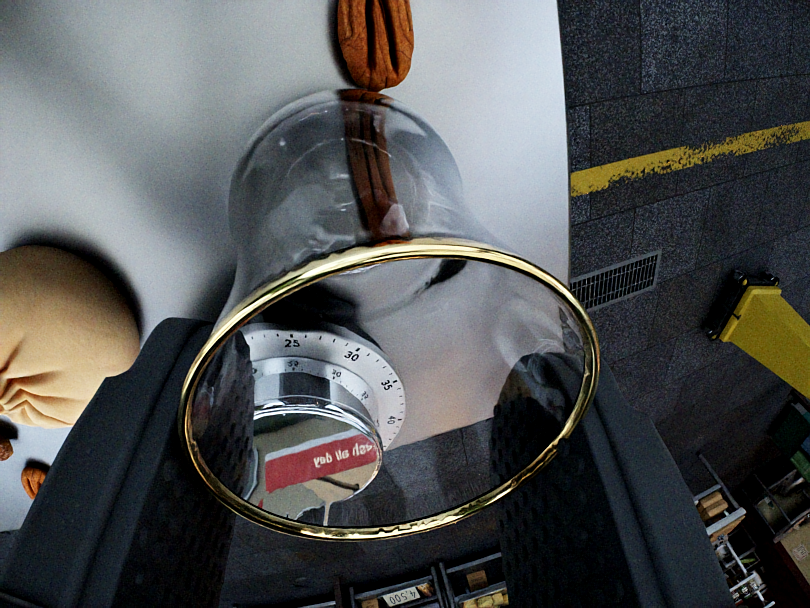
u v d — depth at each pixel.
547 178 0.123
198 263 0.118
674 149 1.188
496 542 2.848
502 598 2.568
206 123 0.096
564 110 0.111
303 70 0.093
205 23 0.081
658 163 1.211
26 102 0.079
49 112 0.083
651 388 2.017
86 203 0.099
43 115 0.083
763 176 1.320
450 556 2.834
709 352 1.961
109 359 0.104
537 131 0.114
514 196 0.125
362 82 0.092
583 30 0.930
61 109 0.083
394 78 0.092
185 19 0.080
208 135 0.098
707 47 0.983
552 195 0.127
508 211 0.128
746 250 1.551
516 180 0.122
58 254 0.098
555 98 0.108
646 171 1.223
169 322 0.057
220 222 0.113
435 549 2.684
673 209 1.338
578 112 1.072
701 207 1.357
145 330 0.128
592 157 1.166
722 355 2.019
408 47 0.088
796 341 1.318
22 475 0.151
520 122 0.111
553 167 0.121
